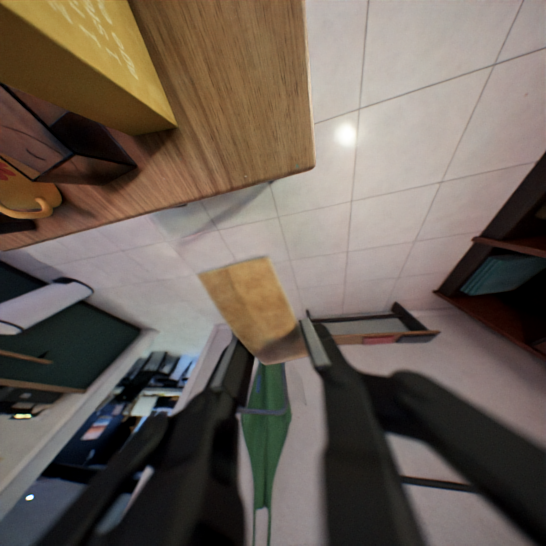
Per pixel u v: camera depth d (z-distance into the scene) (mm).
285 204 861
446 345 1217
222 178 202
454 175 726
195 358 3367
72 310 1621
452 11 442
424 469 751
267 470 825
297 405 1084
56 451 1240
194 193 217
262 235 1014
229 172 196
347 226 939
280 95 148
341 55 503
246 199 851
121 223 999
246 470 871
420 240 987
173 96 151
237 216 926
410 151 670
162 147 181
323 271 1230
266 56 132
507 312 1021
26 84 95
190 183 208
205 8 118
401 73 523
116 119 140
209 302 1653
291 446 916
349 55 502
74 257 1249
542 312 956
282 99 149
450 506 659
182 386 7060
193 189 213
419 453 795
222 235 1029
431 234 951
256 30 123
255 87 145
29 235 286
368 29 468
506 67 505
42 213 190
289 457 879
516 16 443
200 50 131
